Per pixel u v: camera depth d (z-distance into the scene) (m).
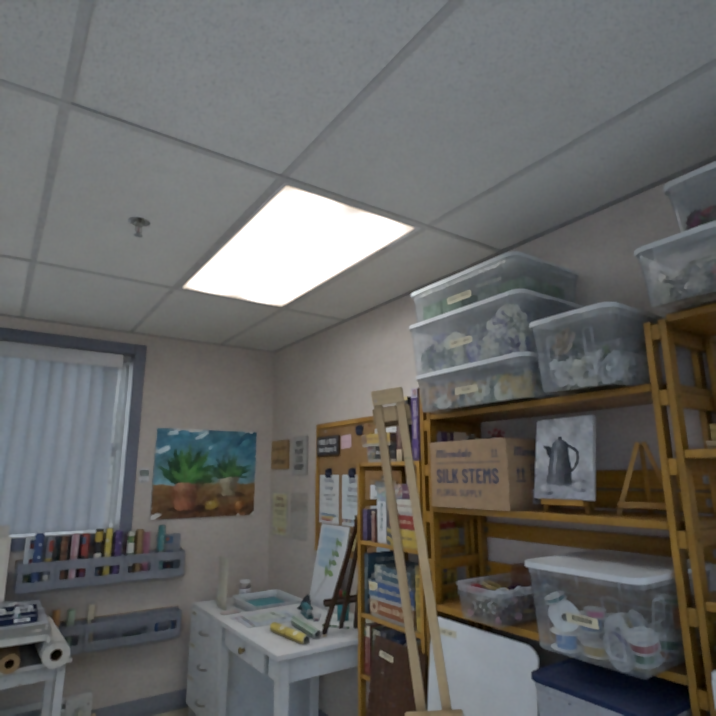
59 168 1.619
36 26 1.107
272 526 3.721
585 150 1.543
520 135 1.474
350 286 2.644
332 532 3.040
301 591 3.302
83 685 2.988
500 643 1.656
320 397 3.391
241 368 3.877
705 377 1.531
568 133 1.467
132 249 2.195
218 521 3.582
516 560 2.012
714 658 1.204
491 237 2.109
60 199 1.799
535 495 1.701
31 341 3.133
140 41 1.150
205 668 2.935
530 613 1.793
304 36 1.138
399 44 1.161
